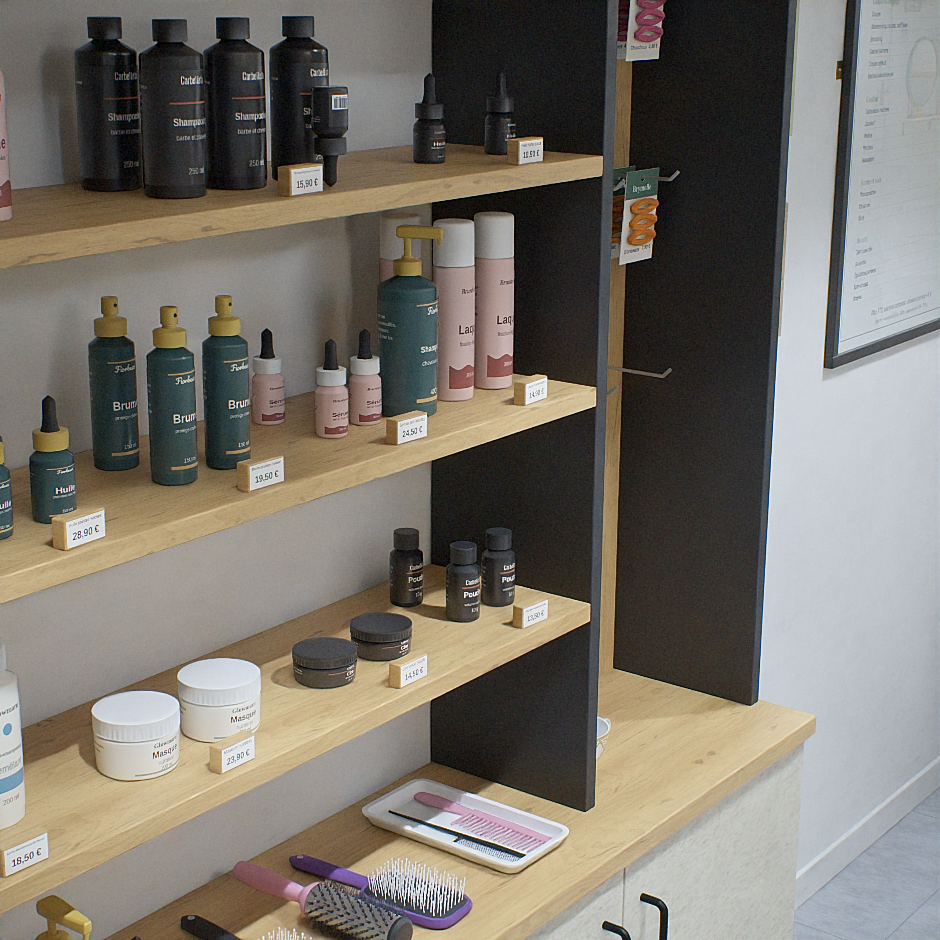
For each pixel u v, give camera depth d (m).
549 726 2.369
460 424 2.026
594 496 2.249
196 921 2.064
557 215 2.193
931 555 3.898
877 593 3.695
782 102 2.471
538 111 2.178
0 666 1.646
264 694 1.993
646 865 2.352
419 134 2.021
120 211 1.623
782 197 2.514
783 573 3.324
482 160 2.073
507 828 2.304
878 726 3.820
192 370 1.762
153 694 1.831
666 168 2.602
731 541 2.667
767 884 2.668
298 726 1.910
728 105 2.521
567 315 2.215
